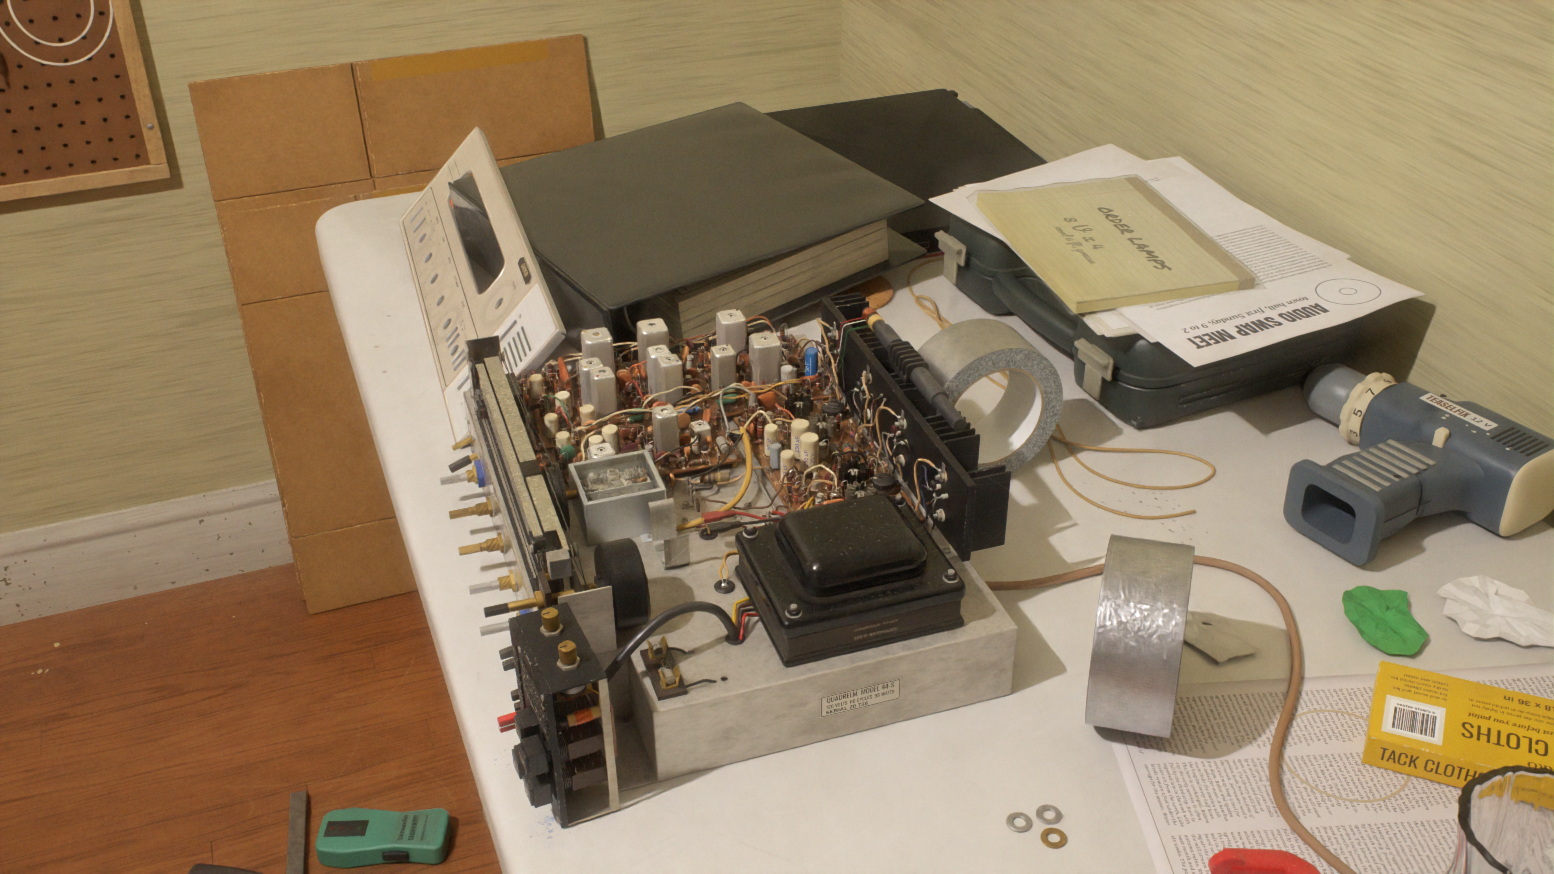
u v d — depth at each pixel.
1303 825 0.838
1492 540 1.057
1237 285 1.170
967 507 0.928
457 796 1.856
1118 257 1.202
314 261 1.983
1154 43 1.446
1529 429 1.063
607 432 1.026
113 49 1.797
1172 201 1.315
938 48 1.876
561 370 1.105
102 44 1.790
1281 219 1.322
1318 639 0.970
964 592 0.884
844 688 0.877
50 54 1.775
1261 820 0.841
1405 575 1.025
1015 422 1.125
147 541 2.146
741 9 2.082
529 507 0.920
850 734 0.899
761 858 0.820
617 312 1.315
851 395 1.098
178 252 1.969
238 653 2.080
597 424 1.050
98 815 1.833
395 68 1.939
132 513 2.125
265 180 1.935
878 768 0.876
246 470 2.164
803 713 0.877
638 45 2.054
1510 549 1.049
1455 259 1.140
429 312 1.324
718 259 1.255
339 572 2.139
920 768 0.876
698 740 0.860
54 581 2.125
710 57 2.101
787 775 0.872
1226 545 1.054
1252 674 0.942
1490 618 0.981
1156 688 0.834
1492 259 1.106
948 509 0.956
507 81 1.997
